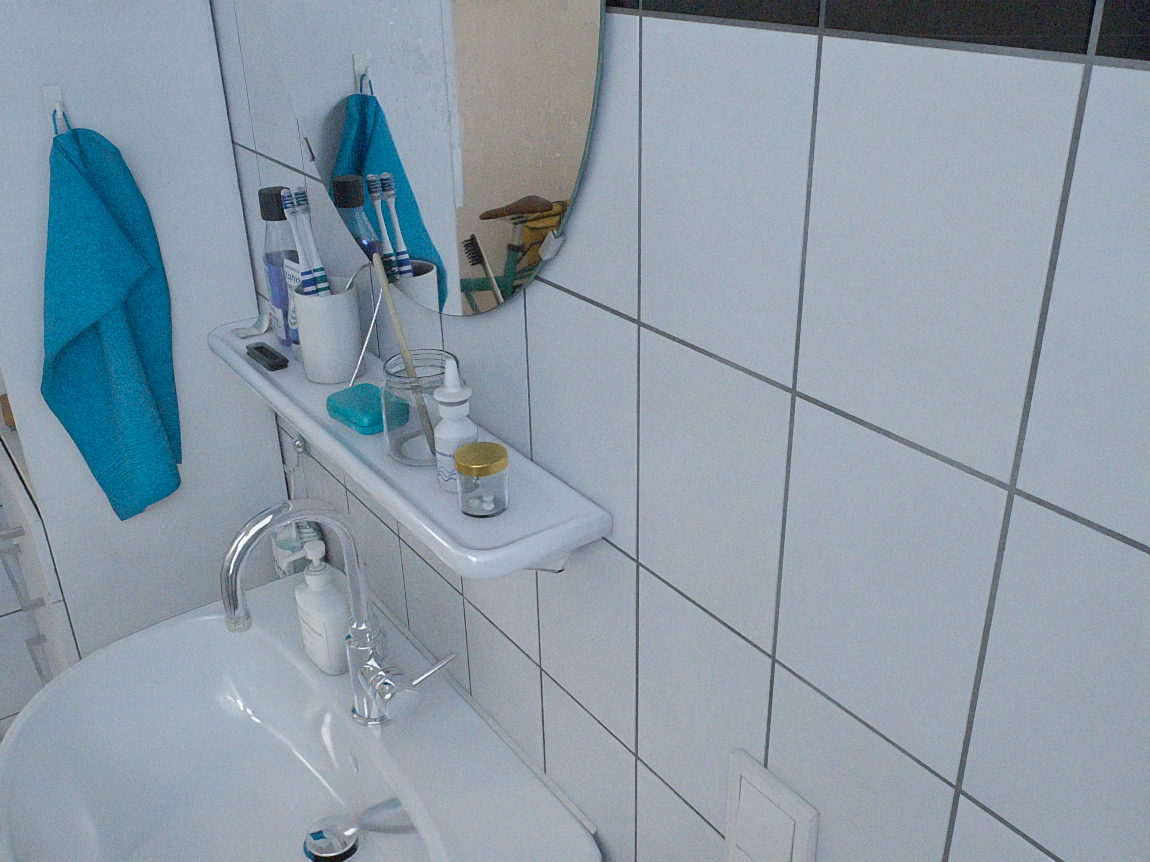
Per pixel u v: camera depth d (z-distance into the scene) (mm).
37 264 1316
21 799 1171
